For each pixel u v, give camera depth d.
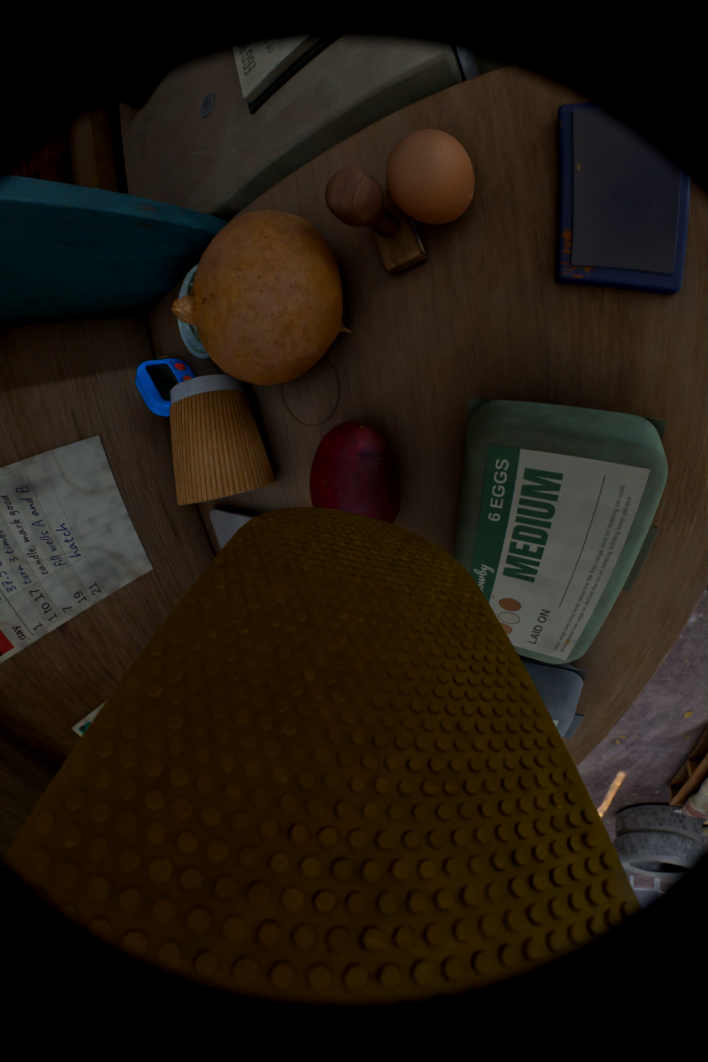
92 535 0.317
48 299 0.185
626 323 0.106
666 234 0.068
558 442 0.103
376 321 0.183
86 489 0.304
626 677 0.181
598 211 0.080
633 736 0.978
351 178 0.089
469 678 0.062
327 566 0.094
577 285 0.111
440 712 0.053
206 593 0.068
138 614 0.380
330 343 0.176
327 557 0.100
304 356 0.163
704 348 0.087
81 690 0.302
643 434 0.087
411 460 0.219
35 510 0.254
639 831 0.955
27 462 0.241
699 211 0.058
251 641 0.059
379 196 0.099
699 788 0.708
